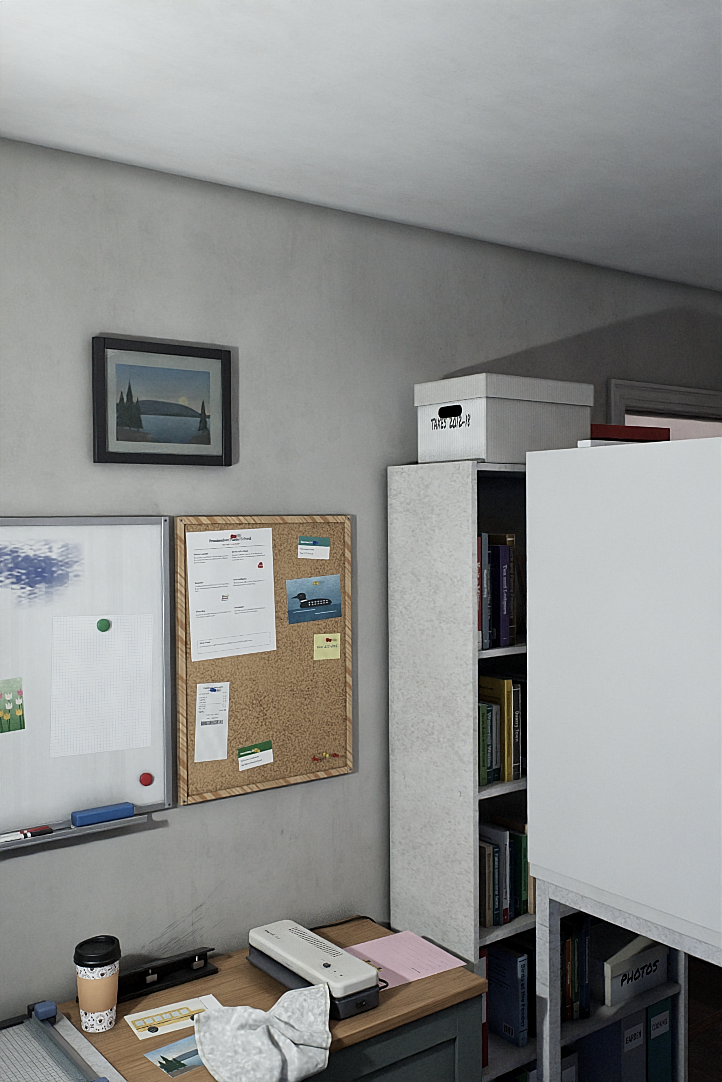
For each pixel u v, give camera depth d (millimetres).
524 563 2556
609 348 3035
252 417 2299
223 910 2273
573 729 2204
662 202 2395
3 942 1980
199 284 2214
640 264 2987
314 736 2400
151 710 2148
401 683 2490
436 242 2620
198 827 2233
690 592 1956
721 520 1898
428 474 2393
